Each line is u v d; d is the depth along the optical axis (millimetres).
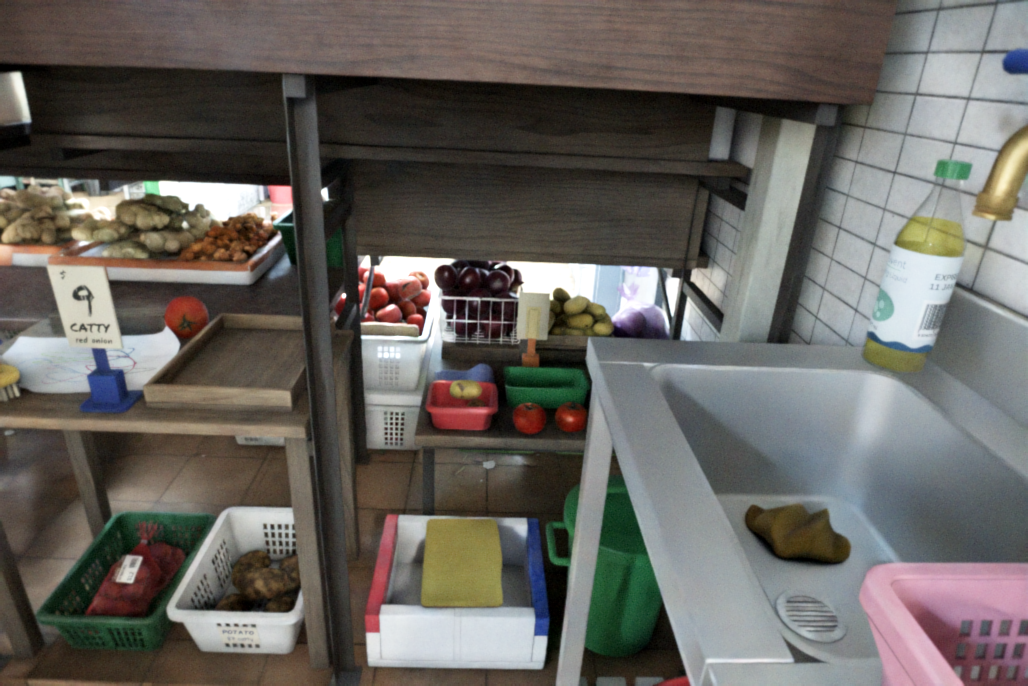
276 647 1148
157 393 900
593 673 1155
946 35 757
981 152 699
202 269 1443
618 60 685
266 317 1156
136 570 1181
